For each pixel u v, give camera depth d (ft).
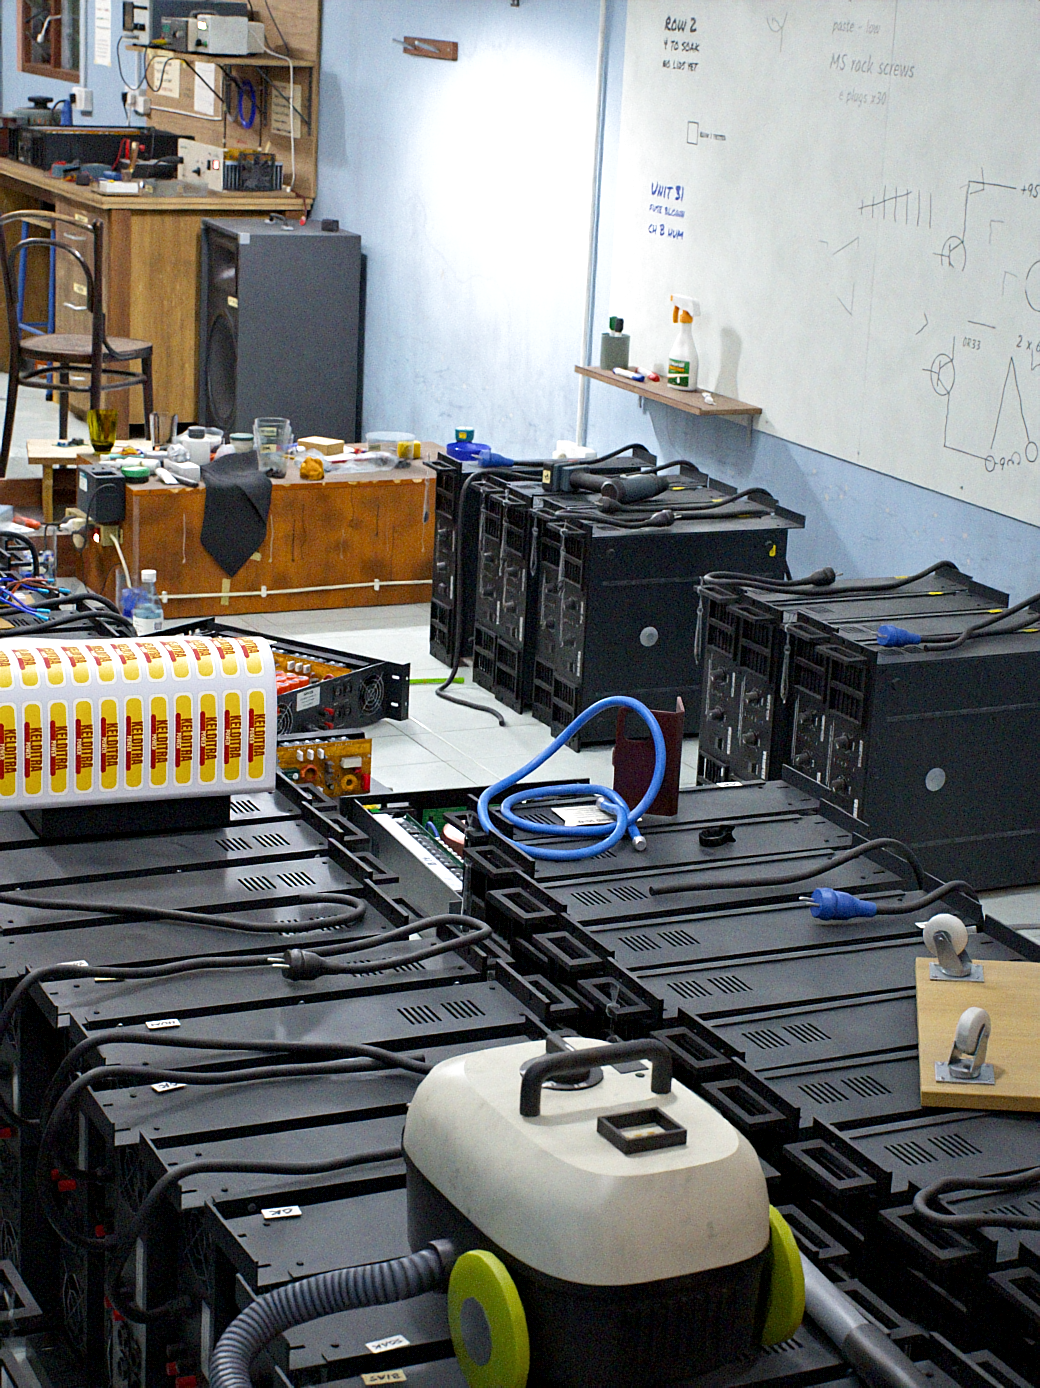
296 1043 9.471
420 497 22.721
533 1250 7.099
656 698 19.012
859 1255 8.861
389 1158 8.681
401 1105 9.137
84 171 30.905
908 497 19.502
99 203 28.857
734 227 21.450
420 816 16.312
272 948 10.523
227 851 11.633
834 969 10.603
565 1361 7.133
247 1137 8.838
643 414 23.138
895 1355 7.351
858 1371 7.424
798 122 20.459
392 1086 9.295
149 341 29.614
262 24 29.622
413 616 22.549
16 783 11.410
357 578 22.667
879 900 11.427
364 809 15.927
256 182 29.722
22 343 26.387
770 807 12.632
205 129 32.853
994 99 18.162
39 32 40.587
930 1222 8.278
